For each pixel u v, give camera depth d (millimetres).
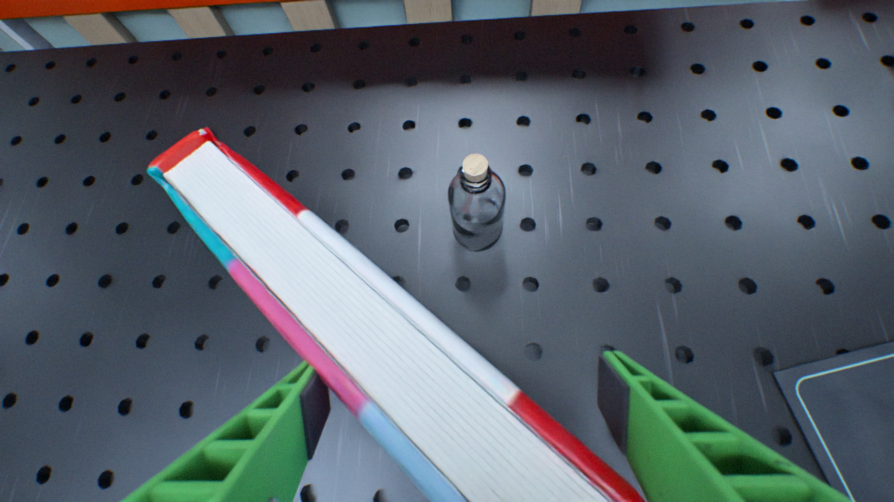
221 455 76
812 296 319
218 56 481
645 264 341
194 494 65
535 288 356
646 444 83
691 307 325
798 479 61
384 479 307
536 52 429
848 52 390
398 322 109
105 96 474
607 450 298
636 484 288
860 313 311
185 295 376
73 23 635
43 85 491
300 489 310
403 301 109
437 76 432
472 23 452
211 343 357
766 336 312
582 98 404
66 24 664
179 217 406
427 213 378
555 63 422
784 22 409
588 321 330
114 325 373
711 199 354
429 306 348
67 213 422
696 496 66
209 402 340
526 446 91
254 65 465
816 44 397
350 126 426
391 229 377
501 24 447
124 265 394
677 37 417
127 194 422
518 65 426
